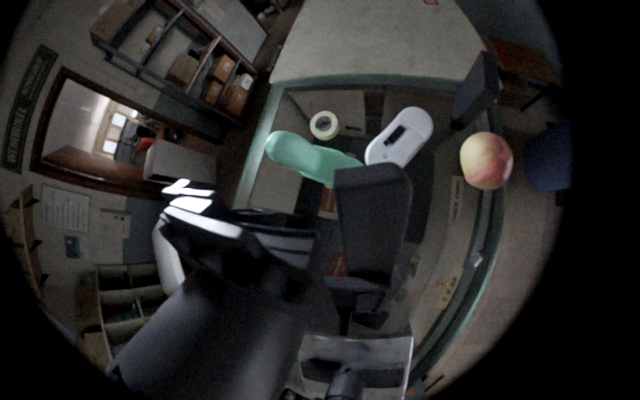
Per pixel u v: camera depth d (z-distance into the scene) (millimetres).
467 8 308
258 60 2329
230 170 1792
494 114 116
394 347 72
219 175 1880
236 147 1865
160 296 883
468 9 308
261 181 427
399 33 259
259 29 2263
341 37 350
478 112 99
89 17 415
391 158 185
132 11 586
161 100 1291
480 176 91
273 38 2376
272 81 433
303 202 630
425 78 211
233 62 1615
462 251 445
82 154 913
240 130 1931
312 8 481
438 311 338
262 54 2338
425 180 278
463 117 127
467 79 118
